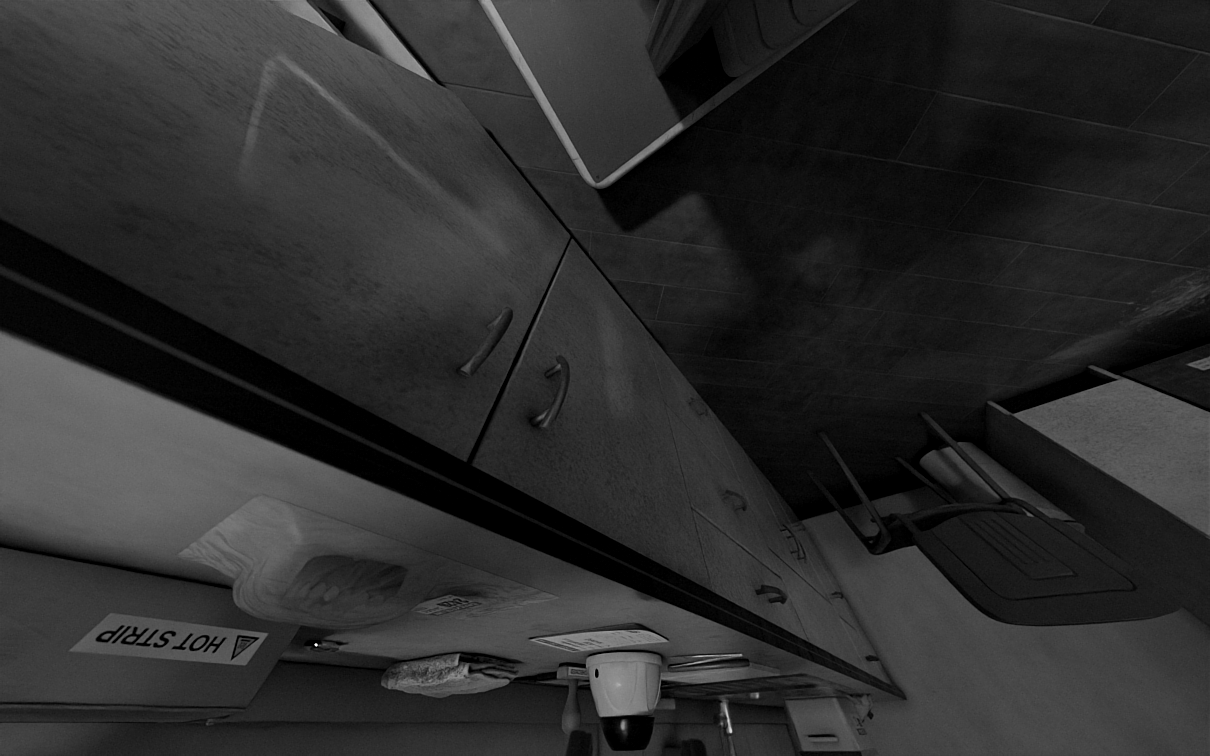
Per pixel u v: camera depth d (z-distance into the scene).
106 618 0.174
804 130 0.752
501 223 0.454
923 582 1.509
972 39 0.657
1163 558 1.049
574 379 0.378
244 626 0.210
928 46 0.663
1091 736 1.051
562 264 0.602
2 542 0.162
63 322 0.088
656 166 0.795
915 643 1.404
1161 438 1.034
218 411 0.104
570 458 0.285
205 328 0.112
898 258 0.962
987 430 1.511
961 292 1.042
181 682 0.182
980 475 1.220
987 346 1.193
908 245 0.937
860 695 1.038
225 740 0.356
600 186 0.636
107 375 0.091
